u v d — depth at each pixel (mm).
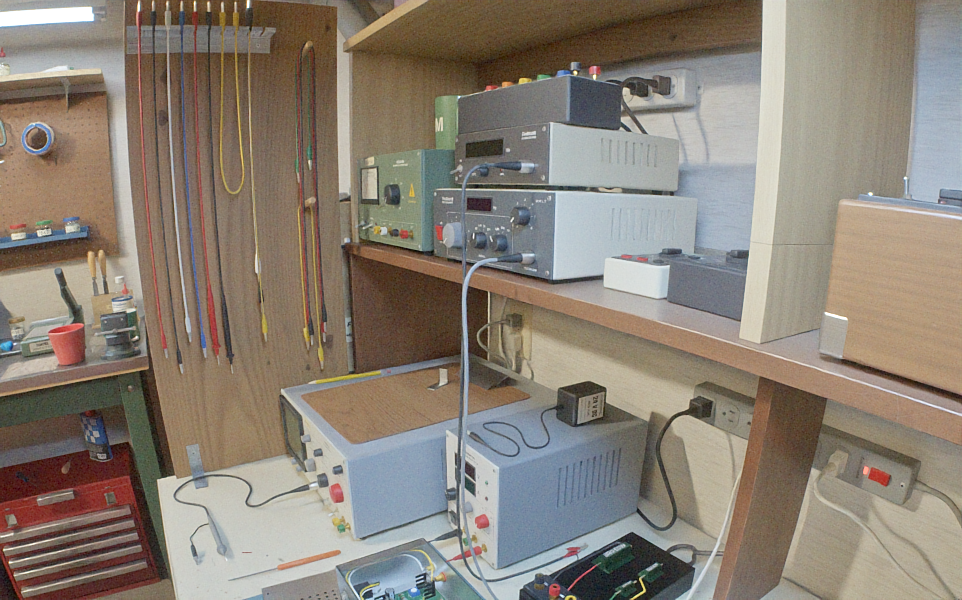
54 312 1725
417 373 1043
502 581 710
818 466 618
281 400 947
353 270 1004
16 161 1492
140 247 789
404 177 783
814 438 601
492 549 717
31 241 1531
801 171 353
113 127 1665
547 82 542
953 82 427
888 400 292
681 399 822
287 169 886
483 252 650
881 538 583
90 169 1646
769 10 310
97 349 1481
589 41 769
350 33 1245
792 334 403
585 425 787
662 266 511
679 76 674
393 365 1106
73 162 1606
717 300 456
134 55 694
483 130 647
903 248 281
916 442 535
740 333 389
